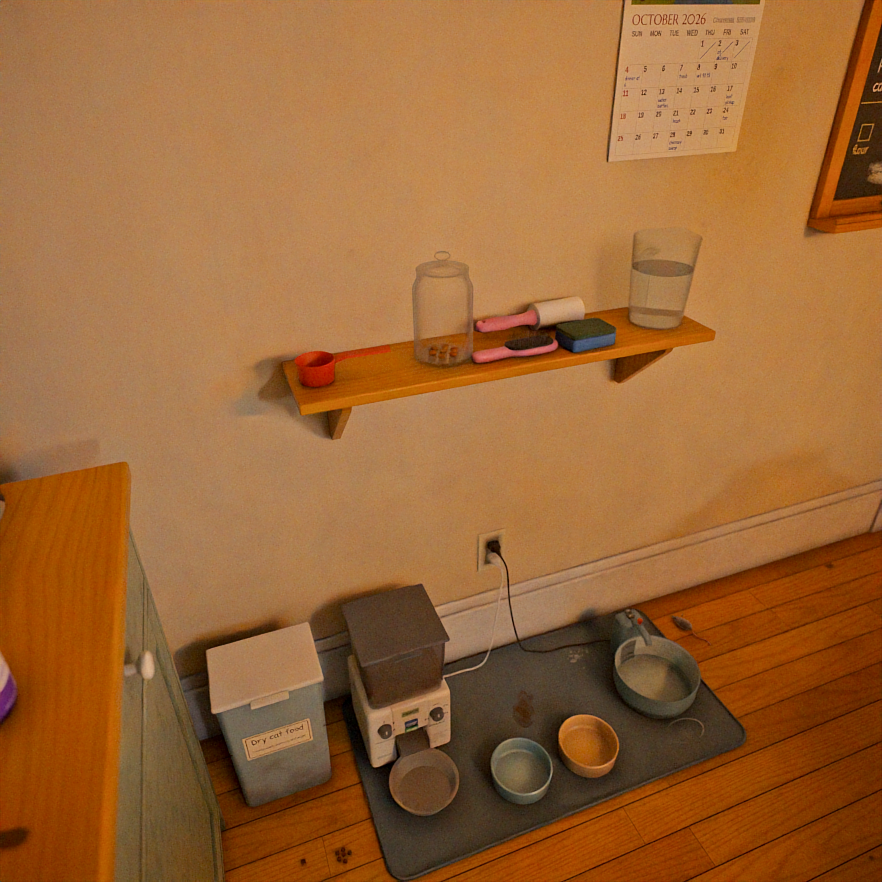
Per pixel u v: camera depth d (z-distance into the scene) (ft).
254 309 3.707
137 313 3.501
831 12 4.084
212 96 3.156
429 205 3.775
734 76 4.036
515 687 5.427
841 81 4.345
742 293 4.919
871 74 4.350
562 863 4.280
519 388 4.614
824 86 4.318
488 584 5.456
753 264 4.823
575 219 4.143
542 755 4.821
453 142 3.654
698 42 3.853
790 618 6.038
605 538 5.698
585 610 5.984
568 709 5.243
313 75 3.262
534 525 5.316
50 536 2.640
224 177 3.338
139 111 3.083
